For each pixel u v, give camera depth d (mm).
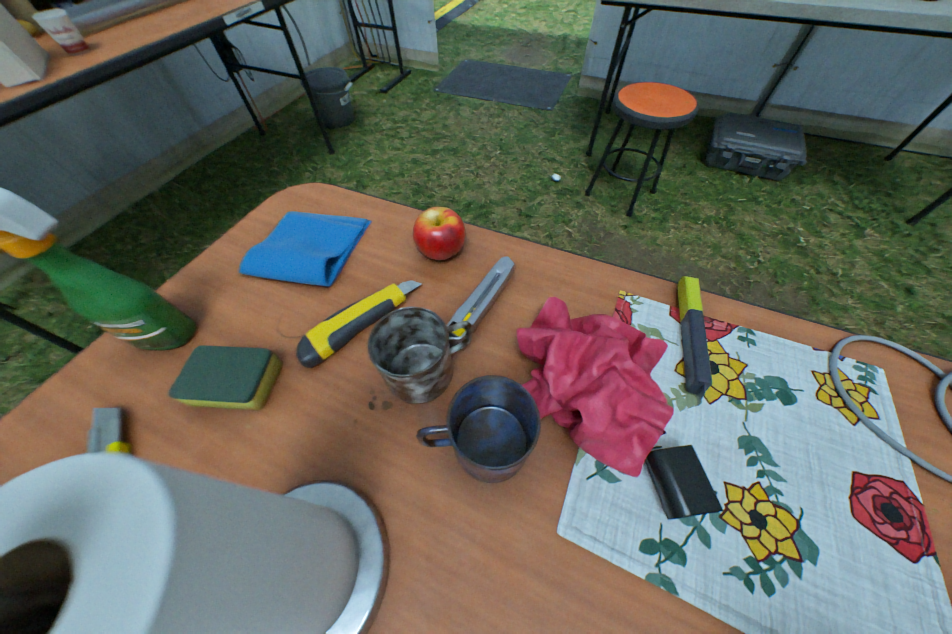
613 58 1565
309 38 2447
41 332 1132
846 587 291
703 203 1704
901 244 1515
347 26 2706
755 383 396
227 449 369
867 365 405
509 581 300
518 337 374
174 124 1885
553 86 2467
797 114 2013
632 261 1496
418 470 353
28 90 905
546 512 329
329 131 2193
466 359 424
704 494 303
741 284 1410
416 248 536
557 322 413
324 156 2029
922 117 1818
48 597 120
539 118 2222
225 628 144
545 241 1562
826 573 296
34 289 1488
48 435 382
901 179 1774
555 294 478
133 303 377
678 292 466
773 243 1537
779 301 1357
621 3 1388
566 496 335
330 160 1974
